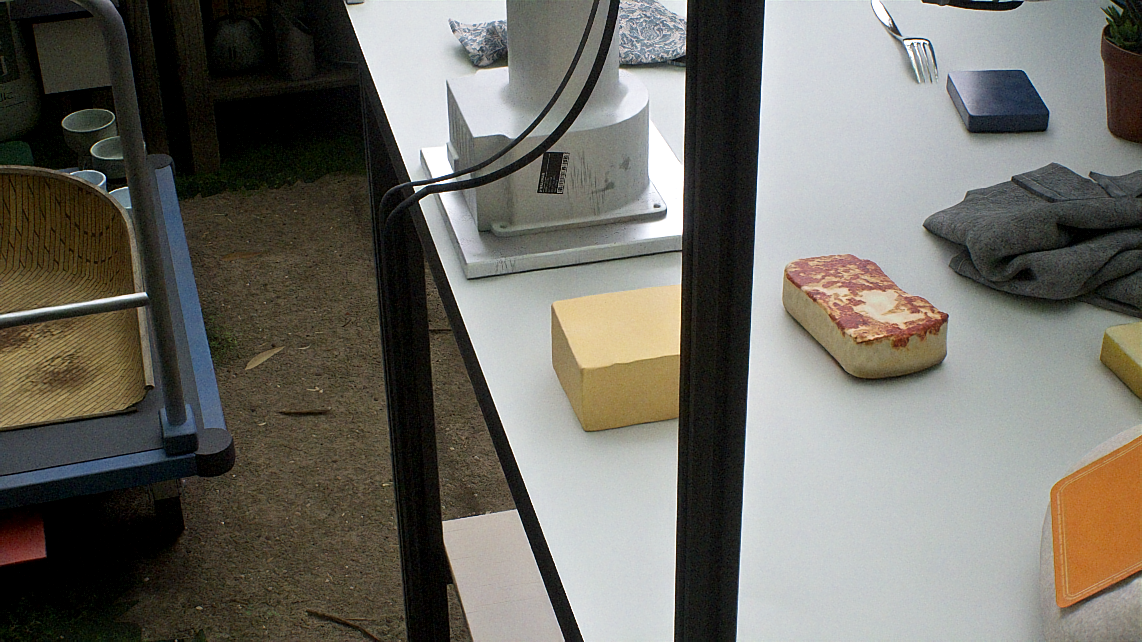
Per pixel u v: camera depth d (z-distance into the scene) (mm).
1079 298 1171
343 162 3375
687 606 666
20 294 2542
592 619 907
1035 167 1345
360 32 1603
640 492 999
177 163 3388
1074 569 856
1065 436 1039
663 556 950
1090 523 875
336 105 3607
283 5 3574
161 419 2217
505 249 1219
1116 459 902
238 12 3519
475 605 1913
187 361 2387
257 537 2392
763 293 1188
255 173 3344
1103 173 1335
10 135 3446
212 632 2229
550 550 956
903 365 1085
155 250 2056
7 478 2165
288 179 3319
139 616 2257
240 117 3550
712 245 582
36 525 2197
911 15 1617
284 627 2233
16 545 2170
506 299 1187
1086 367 1103
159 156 2940
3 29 3355
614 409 1046
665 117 1433
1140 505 856
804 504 987
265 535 2396
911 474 1010
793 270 1152
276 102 3607
